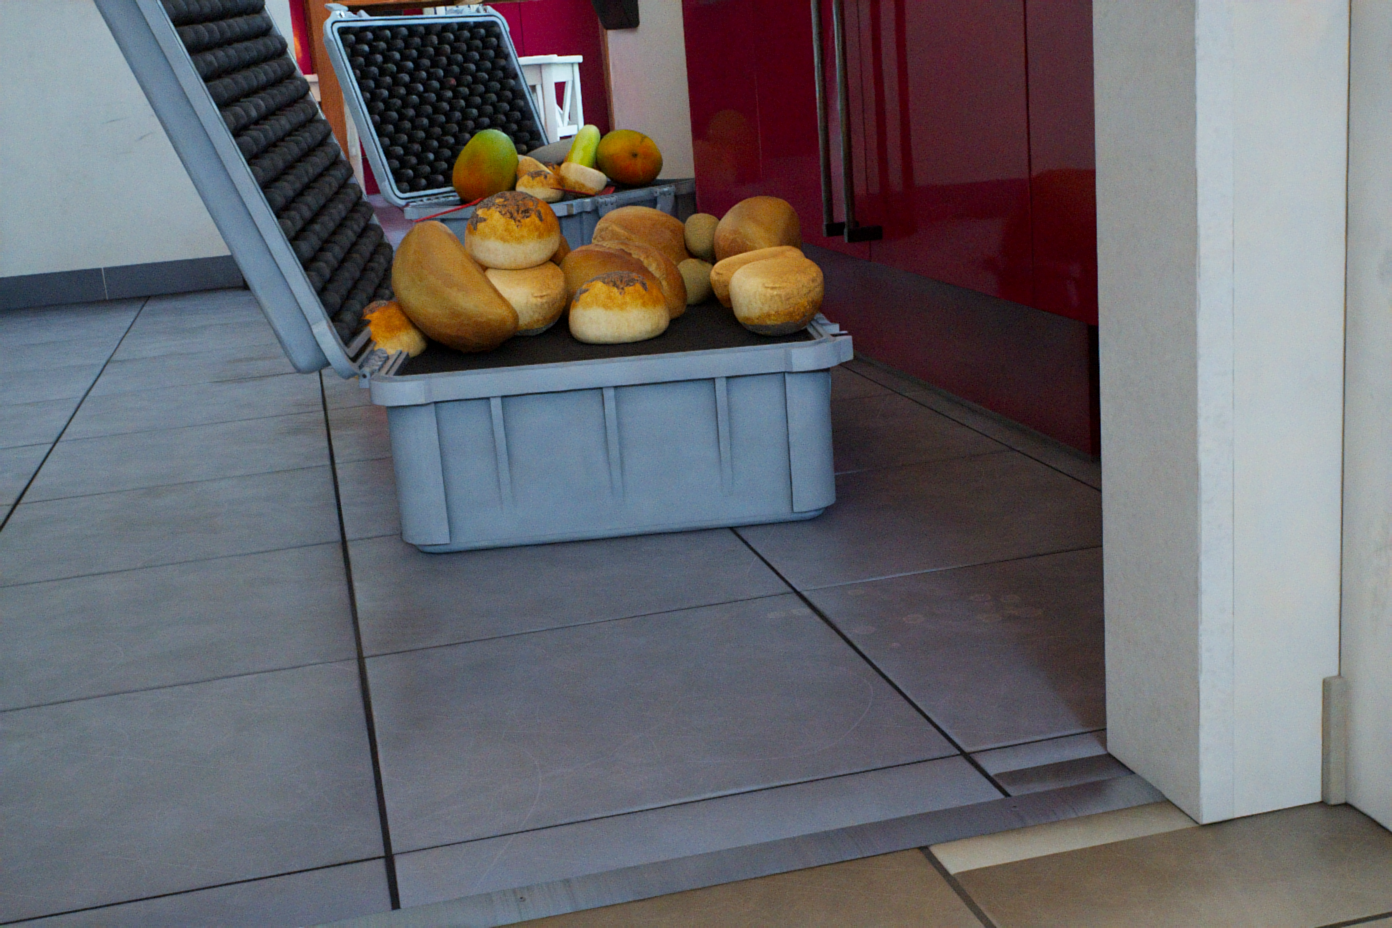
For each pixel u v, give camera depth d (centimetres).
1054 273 149.8
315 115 179.6
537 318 161.2
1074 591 124.1
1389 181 77.3
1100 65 86.2
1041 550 134.5
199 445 200.9
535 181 327.5
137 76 135.3
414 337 156.6
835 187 207.1
